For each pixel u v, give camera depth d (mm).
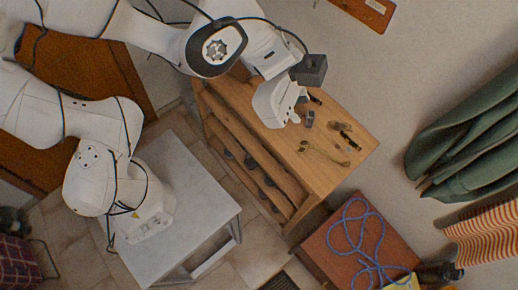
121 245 675
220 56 375
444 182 553
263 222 1472
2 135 942
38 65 882
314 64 432
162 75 1528
